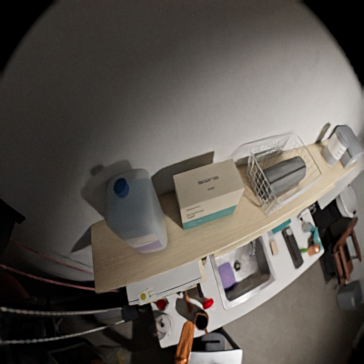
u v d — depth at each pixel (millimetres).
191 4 146
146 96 271
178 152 429
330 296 1531
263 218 492
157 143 380
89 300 2022
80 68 174
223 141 446
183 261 475
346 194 1307
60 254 660
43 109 186
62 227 496
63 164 306
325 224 1639
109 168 384
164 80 255
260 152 546
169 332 1026
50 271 801
